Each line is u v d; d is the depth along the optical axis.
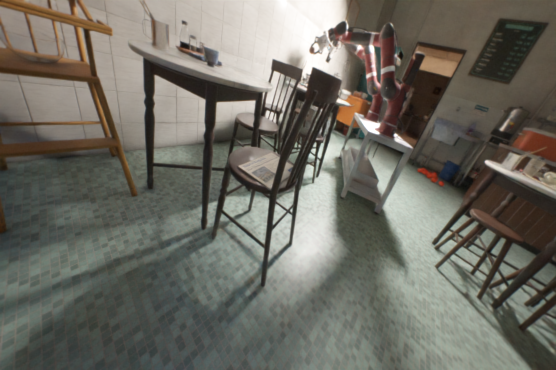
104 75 1.193
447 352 0.930
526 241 2.220
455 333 1.031
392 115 1.649
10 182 0.955
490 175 1.393
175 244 0.955
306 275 1.041
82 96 1.157
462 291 1.321
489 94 3.576
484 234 2.247
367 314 0.964
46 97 1.054
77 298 0.675
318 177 2.125
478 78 3.636
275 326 0.794
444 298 1.216
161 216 1.065
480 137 3.731
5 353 0.534
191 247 0.968
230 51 1.762
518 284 1.187
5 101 0.960
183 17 1.381
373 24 3.862
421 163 4.326
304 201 1.638
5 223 0.772
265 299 0.871
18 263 0.704
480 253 1.841
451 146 4.056
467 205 1.501
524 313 1.332
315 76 0.531
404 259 1.412
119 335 0.632
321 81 0.567
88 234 0.865
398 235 1.655
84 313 0.649
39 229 0.820
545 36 3.069
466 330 1.068
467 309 1.199
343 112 3.903
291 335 0.785
